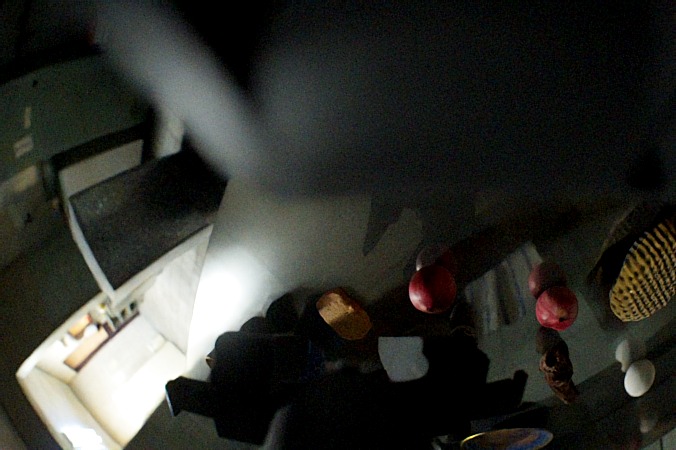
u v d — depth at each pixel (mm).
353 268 216
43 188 931
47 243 1121
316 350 287
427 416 87
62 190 929
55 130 663
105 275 705
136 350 3407
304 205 204
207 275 311
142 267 863
